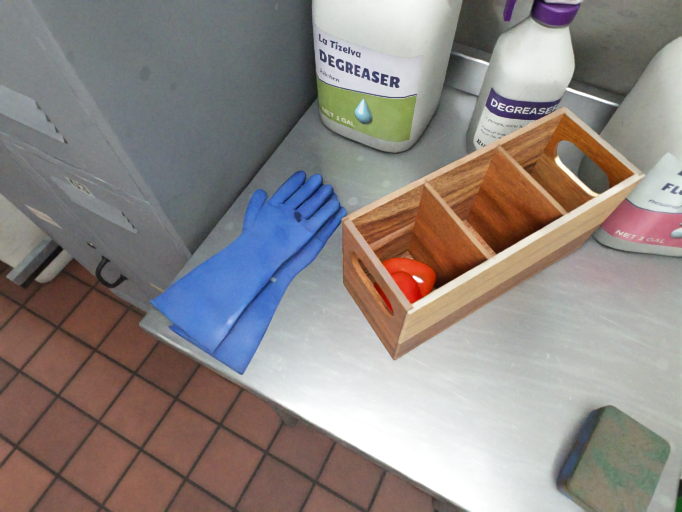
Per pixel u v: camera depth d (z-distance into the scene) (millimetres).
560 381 478
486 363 487
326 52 532
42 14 311
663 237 511
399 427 456
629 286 531
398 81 518
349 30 490
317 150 634
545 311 516
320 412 463
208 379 1353
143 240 676
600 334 502
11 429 1286
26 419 1299
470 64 646
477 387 475
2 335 1421
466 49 646
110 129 404
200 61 470
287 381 478
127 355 1389
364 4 467
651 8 518
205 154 545
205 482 1219
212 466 1238
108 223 696
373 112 572
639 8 524
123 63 386
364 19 473
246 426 1288
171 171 502
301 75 679
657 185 450
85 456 1251
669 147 421
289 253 540
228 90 534
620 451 415
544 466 438
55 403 1320
